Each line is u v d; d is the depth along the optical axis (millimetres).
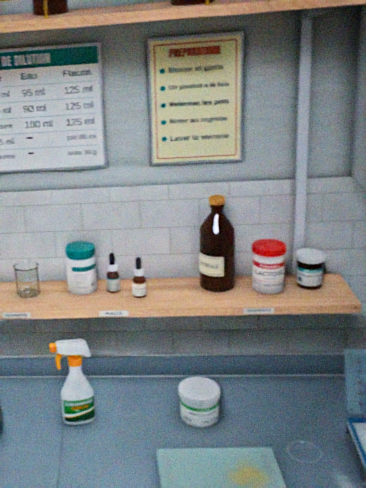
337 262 1781
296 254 1707
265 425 1700
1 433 1761
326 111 1680
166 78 1693
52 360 1964
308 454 1592
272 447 1624
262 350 1884
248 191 1753
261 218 1770
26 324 1950
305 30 1605
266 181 1739
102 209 1816
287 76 1666
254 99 1692
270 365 1884
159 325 1900
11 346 1978
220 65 1667
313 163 1722
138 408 1808
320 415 1717
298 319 1843
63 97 1739
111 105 1740
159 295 1746
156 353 1927
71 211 1829
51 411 1829
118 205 1807
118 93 1729
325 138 1700
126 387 1900
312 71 1655
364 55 1581
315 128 1695
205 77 1680
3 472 1625
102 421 1771
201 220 1792
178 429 1715
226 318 1868
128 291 1782
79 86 1725
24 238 1869
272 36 1642
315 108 1681
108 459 1635
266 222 1772
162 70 1688
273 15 1627
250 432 1681
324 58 1642
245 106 1700
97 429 1742
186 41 1660
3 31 1474
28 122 1770
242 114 1697
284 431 1673
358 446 1529
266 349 1882
